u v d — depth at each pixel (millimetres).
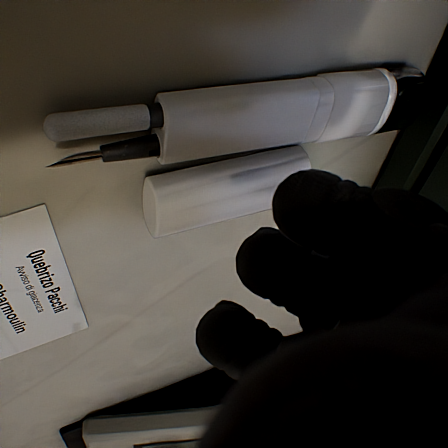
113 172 142
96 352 222
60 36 103
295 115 141
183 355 271
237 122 133
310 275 92
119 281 186
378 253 76
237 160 156
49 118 111
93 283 180
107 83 118
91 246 163
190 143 131
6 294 160
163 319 227
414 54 163
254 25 125
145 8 108
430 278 67
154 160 146
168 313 224
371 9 139
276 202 84
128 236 168
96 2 101
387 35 150
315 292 91
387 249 74
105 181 143
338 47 145
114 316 204
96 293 185
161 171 151
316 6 129
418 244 70
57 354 207
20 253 149
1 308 165
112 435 268
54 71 109
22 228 141
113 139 133
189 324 244
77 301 183
